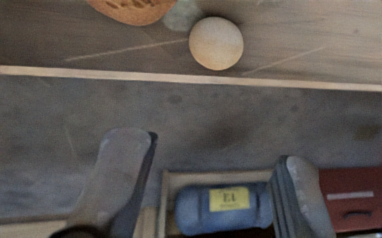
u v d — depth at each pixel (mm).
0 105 1253
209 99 1470
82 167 1588
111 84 1299
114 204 78
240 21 199
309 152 1930
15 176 1529
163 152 1644
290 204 103
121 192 81
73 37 182
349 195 1936
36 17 170
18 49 179
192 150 1683
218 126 1604
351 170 2060
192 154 1705
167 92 1389
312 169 116
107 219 75
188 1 183
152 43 195
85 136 1456
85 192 79
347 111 1747
